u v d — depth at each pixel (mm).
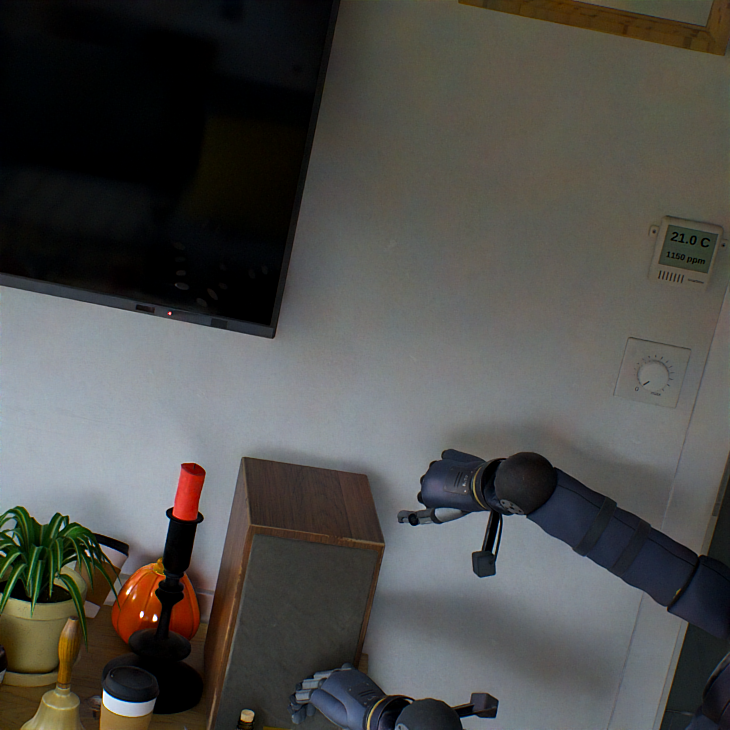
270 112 2334
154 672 2359
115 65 2320
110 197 2372
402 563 2587
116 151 2354
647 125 2392
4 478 2560
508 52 2367
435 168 2415
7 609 2304
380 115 2395
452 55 2370
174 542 2318
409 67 2376
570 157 2407
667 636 2595
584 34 2359
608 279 2456
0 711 2275
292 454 2541
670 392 2494
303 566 2239
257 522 2232
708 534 2562
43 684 2347
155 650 2350
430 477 2269
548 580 2590
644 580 2114
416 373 2501
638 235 2437
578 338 2481
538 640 2618
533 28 2358
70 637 2189
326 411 2521
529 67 2373
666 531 2547
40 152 2356
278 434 2532
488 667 2632
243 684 2282
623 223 2432
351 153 2411
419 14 2355
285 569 2237
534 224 2435
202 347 2496
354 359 2497
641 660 2607
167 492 2562
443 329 2481
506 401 2511
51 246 2393
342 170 2418
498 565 2584
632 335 2478
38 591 2267
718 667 1524
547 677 2635
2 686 2331
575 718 2653
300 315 2480
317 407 2519
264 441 2536
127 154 2354
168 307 2415
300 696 2117
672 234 2414
